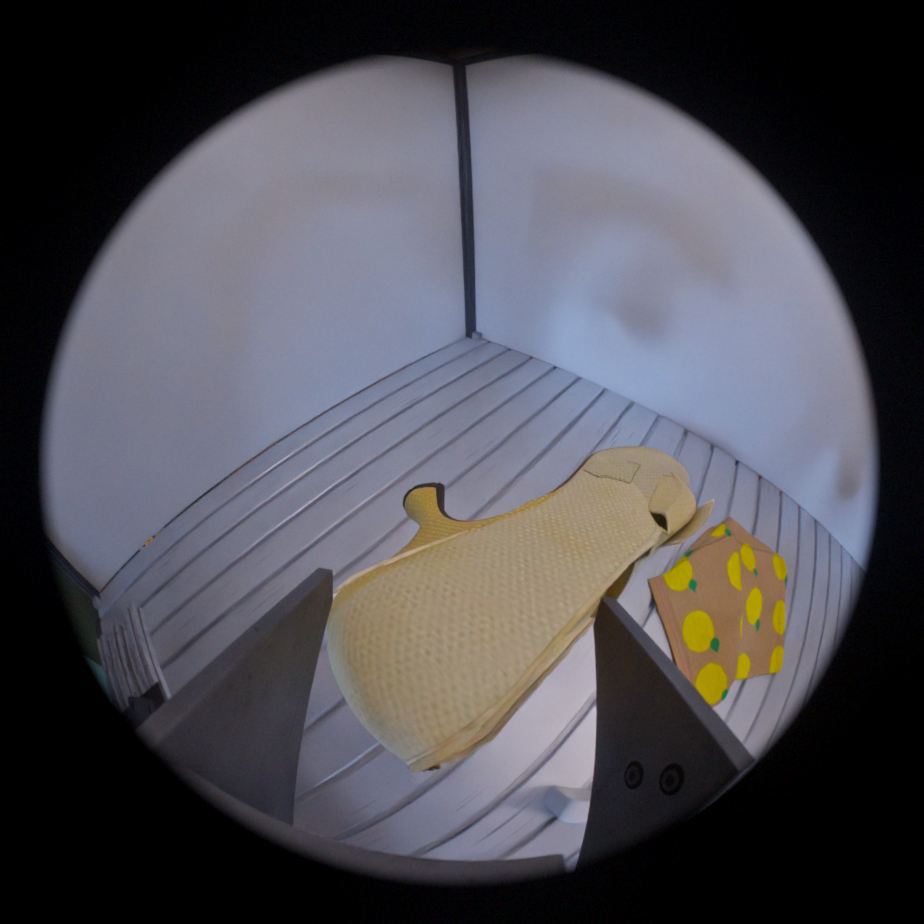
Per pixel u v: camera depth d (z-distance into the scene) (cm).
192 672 25.2
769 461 40.7
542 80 23.3
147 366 29.5
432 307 66.2
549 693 26.4
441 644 7.6
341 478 47.5
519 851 13.0
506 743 23.1
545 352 67.5
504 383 63.2
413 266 56.8
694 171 23.0
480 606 8.4
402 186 44.0
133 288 21.5
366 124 30.3
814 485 33.1
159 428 35.1
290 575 36.4
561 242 49.1
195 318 32.6
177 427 37.7
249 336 41.2
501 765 21.4
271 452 52.5
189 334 33.1
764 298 28.3
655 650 5.7
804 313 23.0
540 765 21.4
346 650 8.0
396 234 49.9
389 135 34.6
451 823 16.6
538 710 25.3
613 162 31.5
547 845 13.2
